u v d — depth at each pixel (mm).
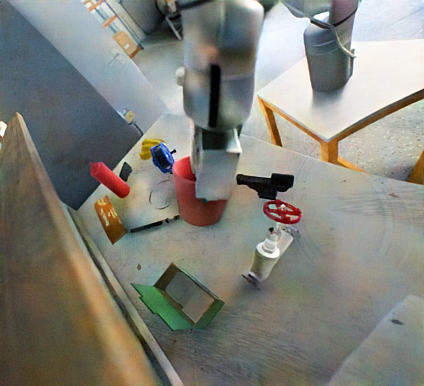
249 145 629
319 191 430
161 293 495
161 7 4802
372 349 258
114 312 98
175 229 640
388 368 249
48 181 224
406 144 1001
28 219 173
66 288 104
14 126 465
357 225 359
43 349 89
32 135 875
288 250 413
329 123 545
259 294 403
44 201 172
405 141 1010
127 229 760
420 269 302
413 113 1057
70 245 131
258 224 490
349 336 302
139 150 974
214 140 223
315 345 315
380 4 1547
